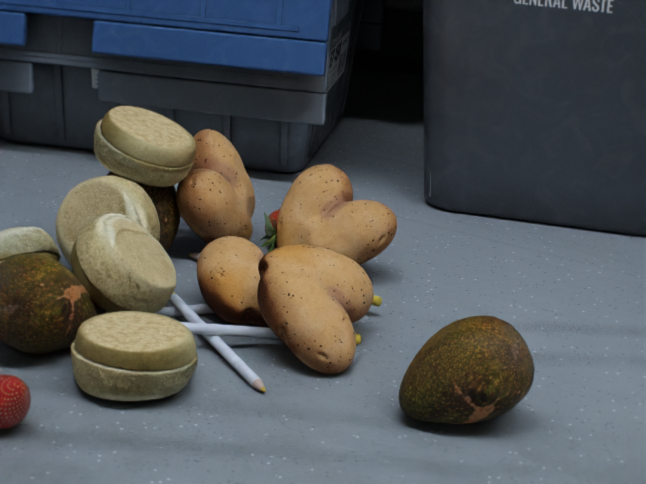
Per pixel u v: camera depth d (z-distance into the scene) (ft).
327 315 3.775
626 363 3.953
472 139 4.812
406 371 3.586
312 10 4.798
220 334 3.895
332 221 4.306
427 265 4.512
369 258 4.309
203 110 5.021
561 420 3.645
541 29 4.615
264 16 4.830
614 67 4.605
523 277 4.460
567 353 3.993
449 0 4.652
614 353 4.006
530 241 4.733
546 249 4.677
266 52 4.845
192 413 3.591
